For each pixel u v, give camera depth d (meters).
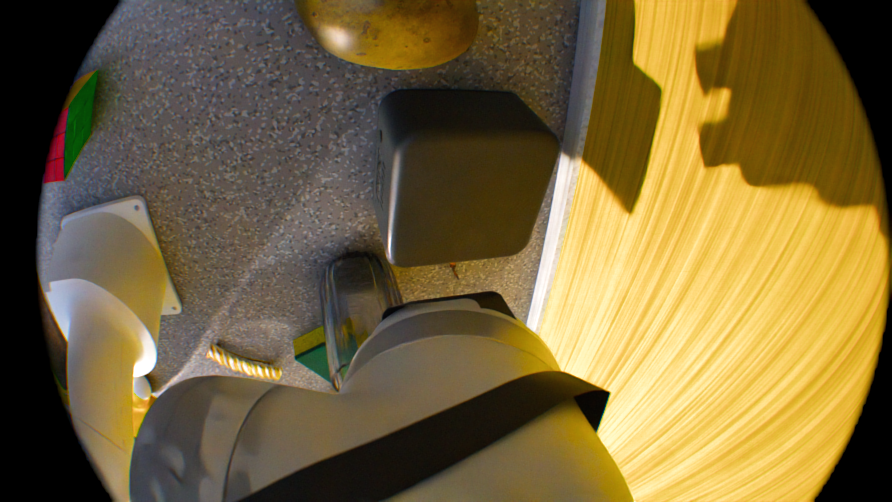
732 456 0.176
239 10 0.166
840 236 0.097
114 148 0.180
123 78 0.149
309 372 0.430
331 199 0.286
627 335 0.292
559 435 0.071
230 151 0.230
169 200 0.232
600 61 0.243
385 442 0.063
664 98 0.197
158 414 0.059
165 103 0.183
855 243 0.086
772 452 0.140
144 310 0.210
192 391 0.068
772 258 0.146
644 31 0.190
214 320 0.328
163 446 0.051
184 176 0.226
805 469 0.103
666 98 0.195
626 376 0.301
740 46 0.127
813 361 0.118
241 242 0.283
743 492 0.158
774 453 0.138
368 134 0.260
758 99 0.130
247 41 0.184
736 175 0.160
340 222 0.303
